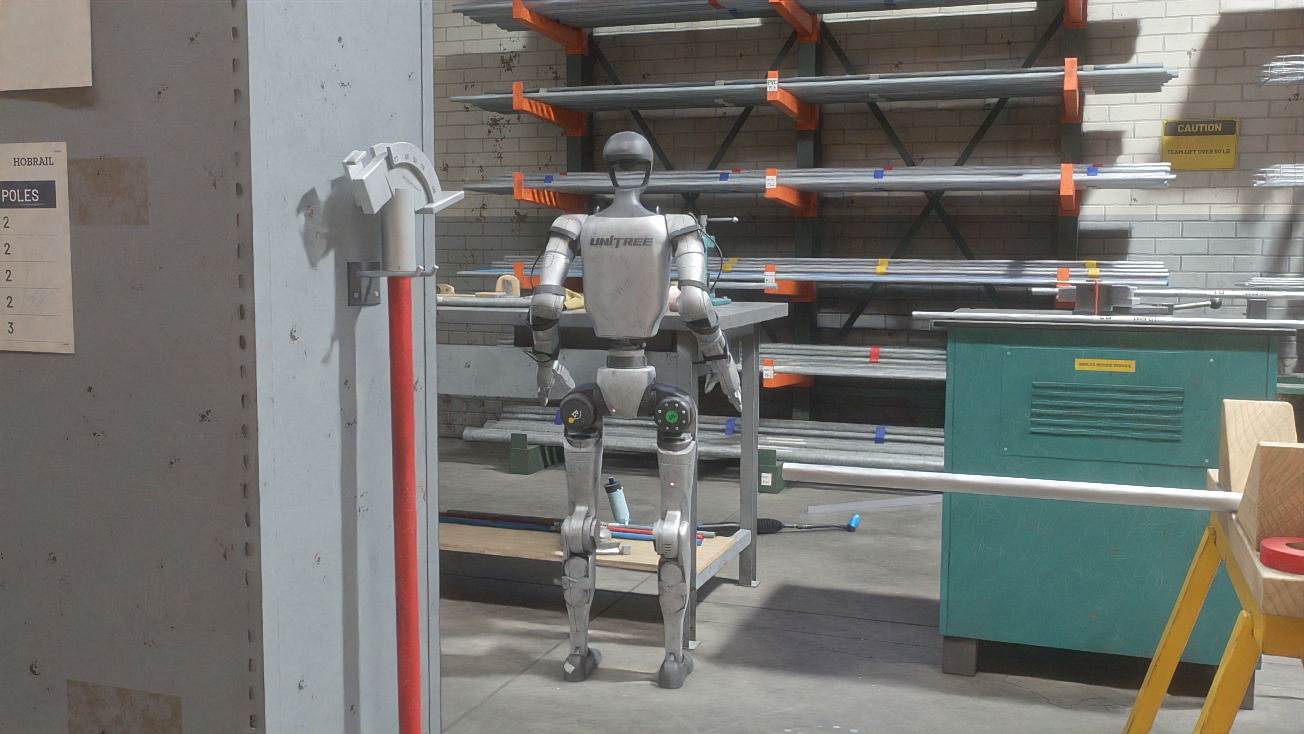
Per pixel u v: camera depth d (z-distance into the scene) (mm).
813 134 5684
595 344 3278
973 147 5515
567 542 2972
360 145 1749
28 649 1717
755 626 3415
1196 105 5291
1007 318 2923
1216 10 5232
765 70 5916
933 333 5754
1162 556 2841
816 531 4549
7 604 1723
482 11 5633
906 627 3413
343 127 1708
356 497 1773
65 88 1609
